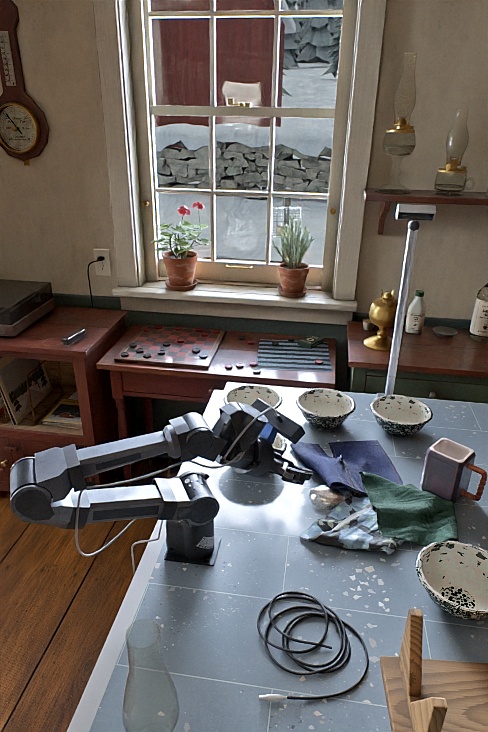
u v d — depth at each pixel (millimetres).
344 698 772
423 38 1793
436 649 844
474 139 1896
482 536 1069
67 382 2554
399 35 1800
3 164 2197
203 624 879
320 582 960
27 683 1642
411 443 1363
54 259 2341
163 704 760
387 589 948
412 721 720
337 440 1371
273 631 869
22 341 2034
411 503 1128
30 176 2201
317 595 934
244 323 2329
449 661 808
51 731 1516
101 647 1752
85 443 2161
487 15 1740
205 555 1001
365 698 772
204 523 956
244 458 950
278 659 825
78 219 2247
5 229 2317
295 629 873
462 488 1142
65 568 2049
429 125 1899
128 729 729
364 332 2107
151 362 2000
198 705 760
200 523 952
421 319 2070
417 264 2111
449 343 2019
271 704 762
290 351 2128
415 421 1432
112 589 1963
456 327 2186
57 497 823
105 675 801
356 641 854
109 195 2184
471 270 2088
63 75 2016
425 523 1087
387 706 758
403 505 1117
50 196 2224
